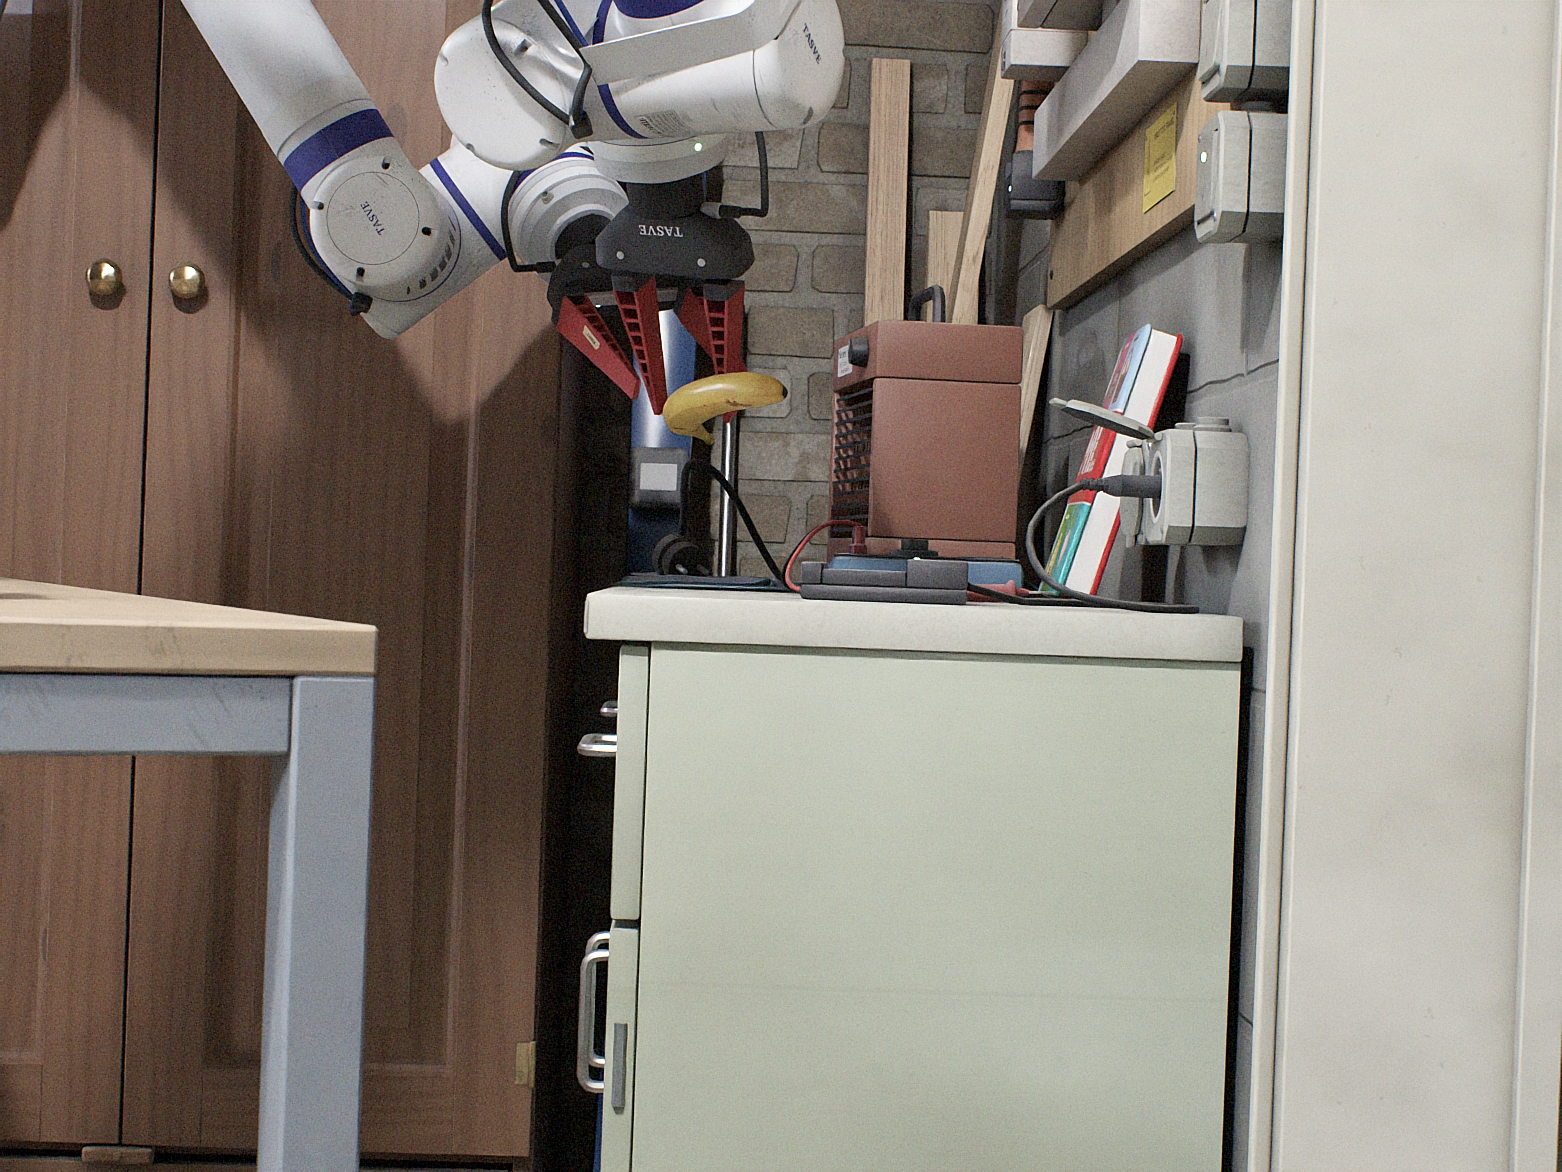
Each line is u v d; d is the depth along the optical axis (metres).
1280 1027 1.449
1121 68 1.767
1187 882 1.542
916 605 1.531
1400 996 1.441
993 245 3.009
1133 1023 1.541
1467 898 1.442
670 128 1.561
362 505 2.426
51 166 2.418
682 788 1.531
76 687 0.767
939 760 1.536
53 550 2.422
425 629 2.429
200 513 2.419
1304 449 1.443
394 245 1.909
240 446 2.428
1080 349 2.309
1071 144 2.043
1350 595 1.438
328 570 2.425
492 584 2.429
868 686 1.534
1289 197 1.455
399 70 2.424
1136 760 1.540
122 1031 2.420
